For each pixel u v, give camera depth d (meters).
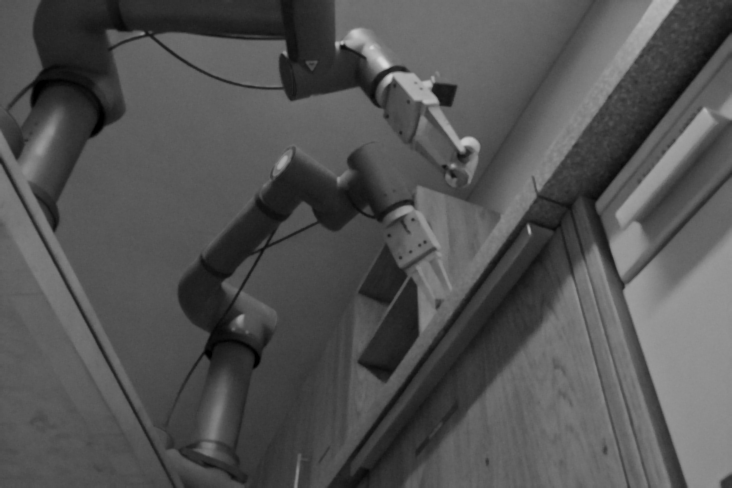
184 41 2.401
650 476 0.535
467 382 0.889
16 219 0.631
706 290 0.550
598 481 0.591
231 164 2.733
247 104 2.555
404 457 1.011
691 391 0.533
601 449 0.600
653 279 0.616
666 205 0.623
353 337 2.515
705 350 0.532
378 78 1.141
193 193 2.834
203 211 2.894
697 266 0.568
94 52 1.158
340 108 2.553
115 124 2.631
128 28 1.131
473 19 2.316
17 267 0.646
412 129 1.095
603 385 0.624
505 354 0.815
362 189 1.366
